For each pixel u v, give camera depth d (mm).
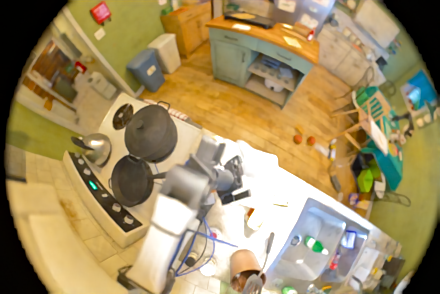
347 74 1586
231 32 869
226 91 1694
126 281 109
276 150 1534
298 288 435
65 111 1209
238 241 511
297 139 1477
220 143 259
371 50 806
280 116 1624
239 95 1681
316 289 377
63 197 258
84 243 208
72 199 307
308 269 543
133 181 553
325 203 538
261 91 1577
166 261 149
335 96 1746
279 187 558
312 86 1761
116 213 414
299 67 901
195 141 597
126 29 768
